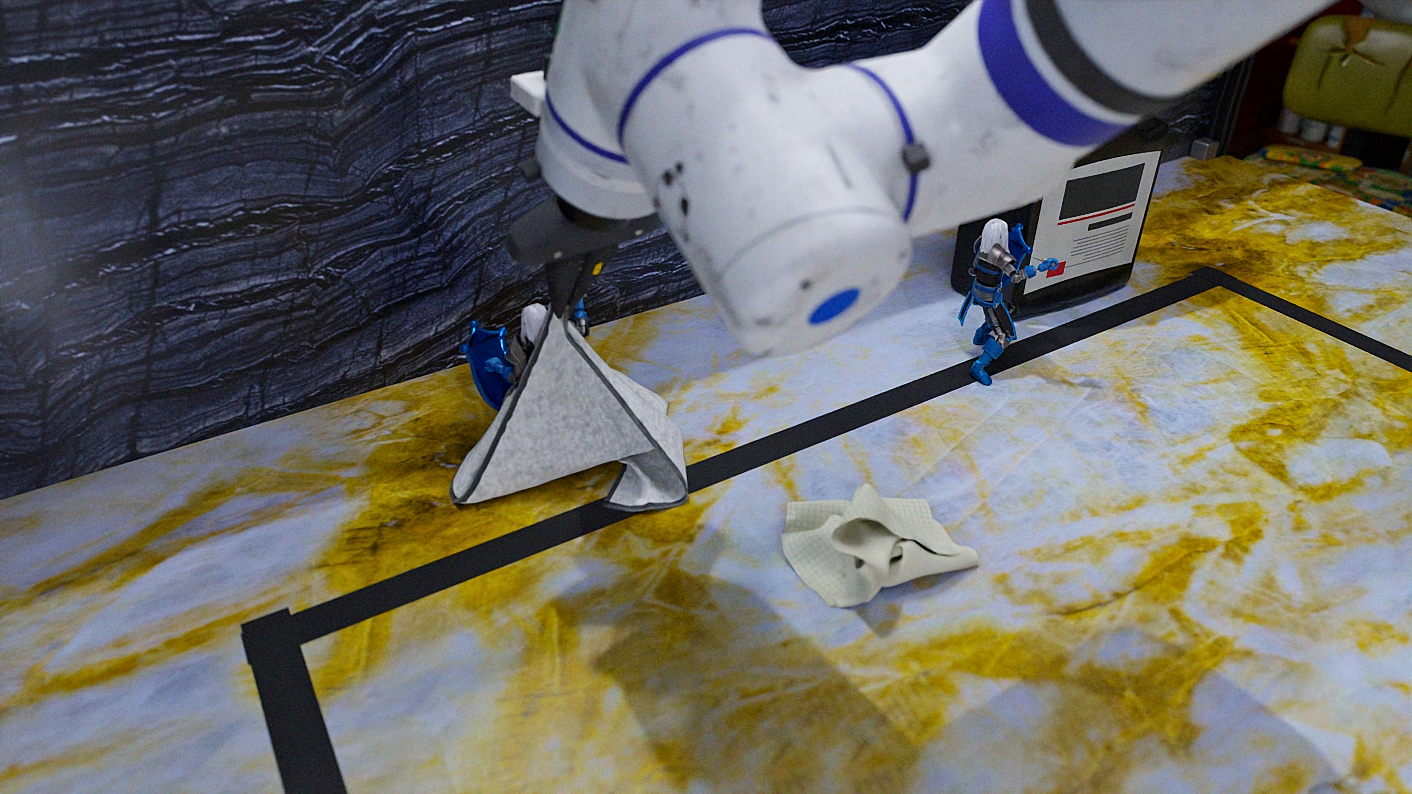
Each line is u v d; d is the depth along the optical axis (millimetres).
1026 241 986
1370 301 1081
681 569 731
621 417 815
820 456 847
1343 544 745
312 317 872
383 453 856
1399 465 828
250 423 891
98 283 763
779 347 471
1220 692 628
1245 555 736
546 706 625
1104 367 966
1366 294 1095
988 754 591
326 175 817
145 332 801
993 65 448
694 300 1093
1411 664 644
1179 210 1302
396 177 850
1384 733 598
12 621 688
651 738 604
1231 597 699
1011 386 939
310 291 860
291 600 706
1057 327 1035
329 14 756
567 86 525
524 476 793
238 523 778
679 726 611
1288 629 672
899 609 694
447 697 631
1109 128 447
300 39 754
